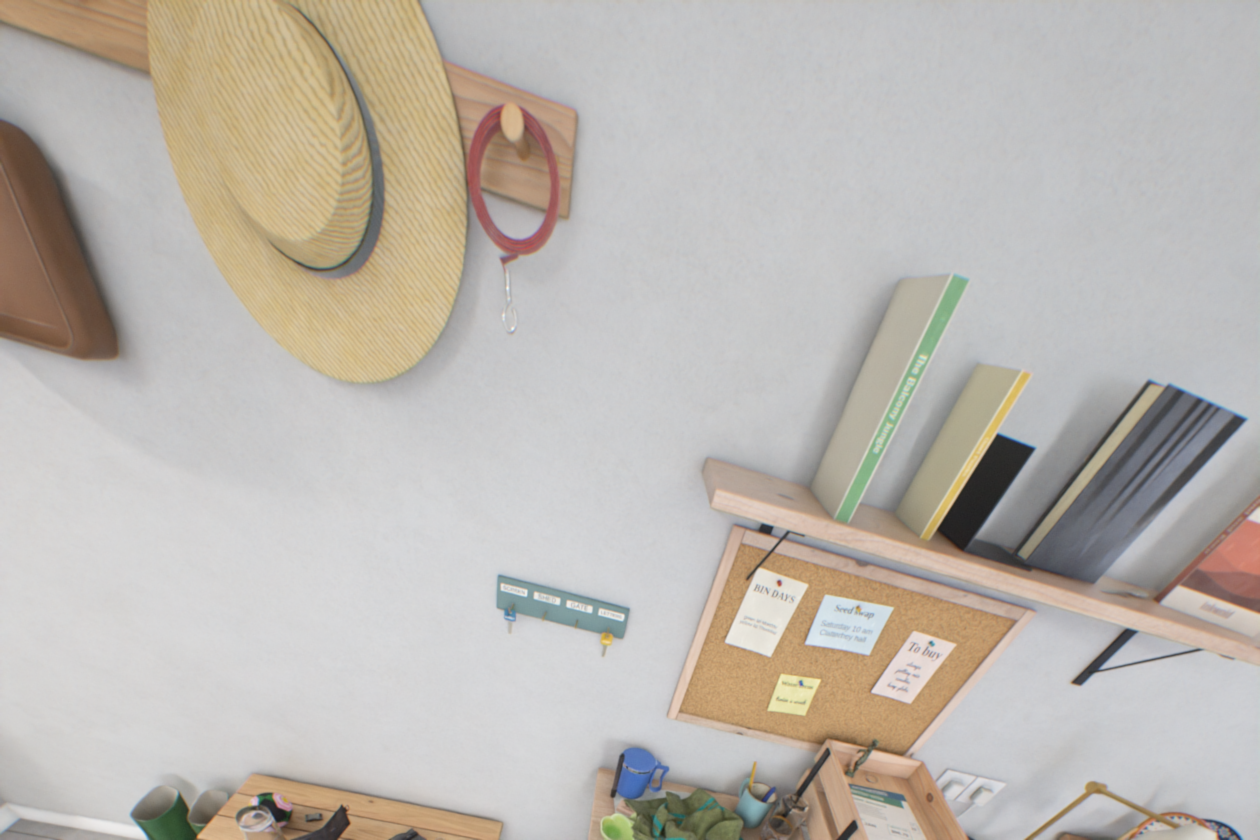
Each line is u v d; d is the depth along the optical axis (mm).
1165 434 657
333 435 815
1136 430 652
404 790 1419
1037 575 754
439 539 921
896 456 787
